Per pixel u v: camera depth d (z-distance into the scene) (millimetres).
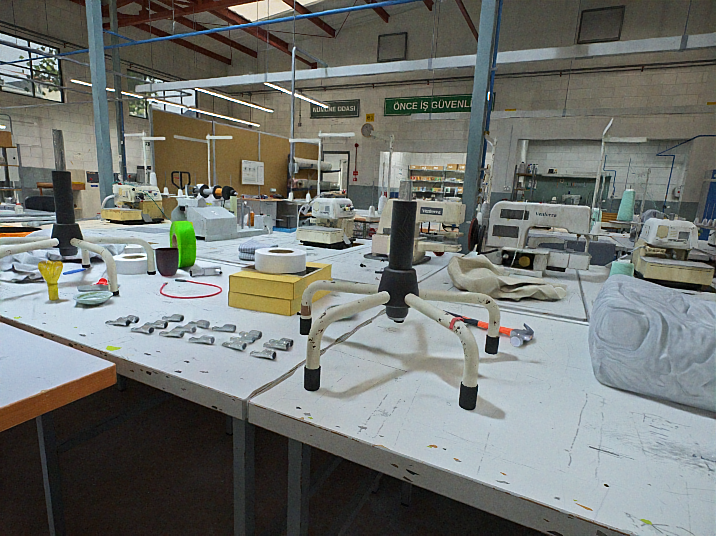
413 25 9716
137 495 1467
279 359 846
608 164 10939
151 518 1371
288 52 9935
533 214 1801
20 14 7643
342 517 962
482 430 630
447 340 1006
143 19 8097
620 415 696
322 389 731
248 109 12216
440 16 9417
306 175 9181
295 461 719
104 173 3540
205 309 1147
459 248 1883
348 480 1598
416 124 10060
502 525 1419
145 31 9870
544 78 8696
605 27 8069
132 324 1002
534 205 1794
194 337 925
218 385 726
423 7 9551
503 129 9206
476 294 899
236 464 789
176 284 1401
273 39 10713
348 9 2806
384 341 977
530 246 1860
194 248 1608
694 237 1735
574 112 4339
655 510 485
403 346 952
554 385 794
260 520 1387
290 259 1192
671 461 579
